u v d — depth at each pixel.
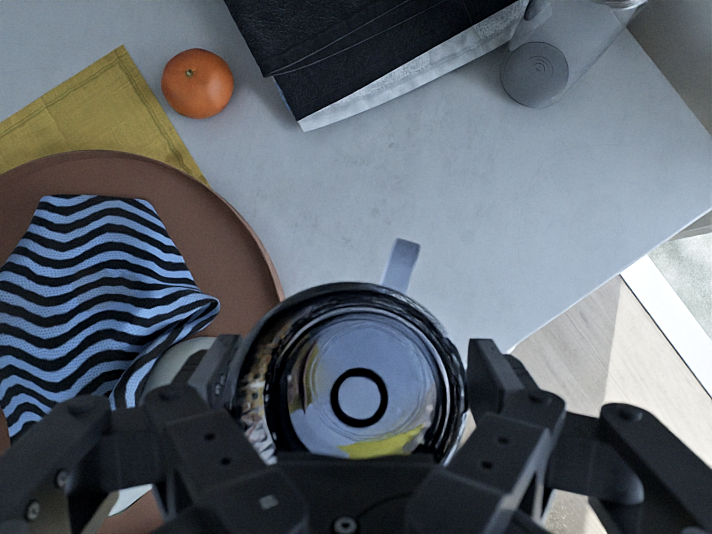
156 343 0.359
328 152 0.429
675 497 0.096
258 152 0.432
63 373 0.357
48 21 0.449
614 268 0.412
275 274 0.414
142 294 0.372
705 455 1.111
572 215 0.416
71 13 0.449
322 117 0.418
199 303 0.384
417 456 0.109
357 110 0.420
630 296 1.140
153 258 0.396
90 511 0.118
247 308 0.422
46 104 0.444
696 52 0.441
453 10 0.403
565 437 0.123
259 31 0.391
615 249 0.412
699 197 0.412
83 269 0.387
